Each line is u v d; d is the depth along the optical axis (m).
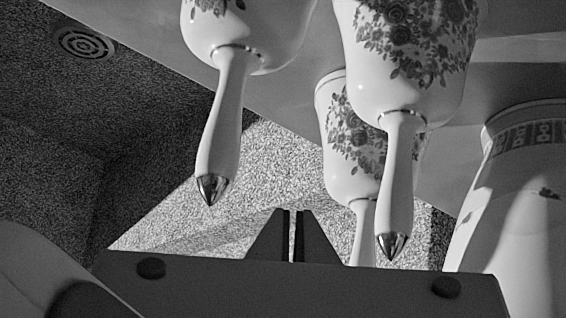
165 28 0.465
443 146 0.548
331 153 0.473
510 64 0.453
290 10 0.345
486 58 0.452
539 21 0.416
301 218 0.237
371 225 0.465
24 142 1.109
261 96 0.520
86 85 0.989
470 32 0.388
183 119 1.033
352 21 0.391
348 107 0.471
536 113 0.479
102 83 0.980
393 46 0.371
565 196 0.434
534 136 0.472
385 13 0.378
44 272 0.092
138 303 0.161
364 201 0.466
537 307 0.402
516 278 0.415
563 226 0.422
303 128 0.550
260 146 0.886
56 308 0.088
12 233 0.091
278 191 0.832
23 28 0.892
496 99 0.488
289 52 0.356
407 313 0.164
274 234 0.227
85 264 1.115
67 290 0.092
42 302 0.088
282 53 0.355
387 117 0.379
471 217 0.466
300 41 0.356
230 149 0.329
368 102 0.381
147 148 1.090
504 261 0.425
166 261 0.174
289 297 0.166
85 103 1.031
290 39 0.349
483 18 0.400
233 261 0.176
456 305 0.167
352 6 0.392
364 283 0.172
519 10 0.410
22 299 0.086
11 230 0.092
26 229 0.094
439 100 0.374
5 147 1.089
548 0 0.400
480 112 0.503
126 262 0.172
